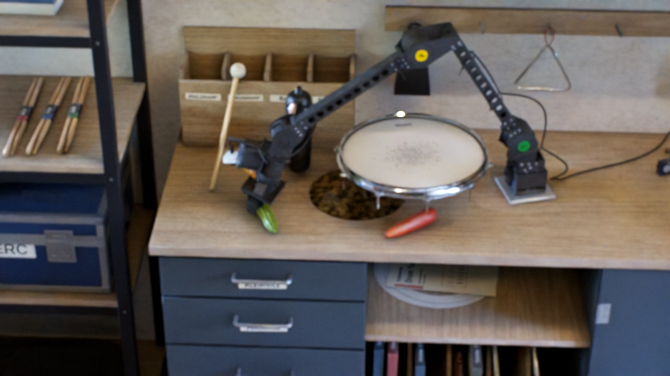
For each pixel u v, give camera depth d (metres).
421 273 3.718
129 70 3.794
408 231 3.383
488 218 3.452
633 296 3.366
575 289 3.668
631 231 3.403
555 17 3.620
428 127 3.535
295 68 3.749
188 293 3.430
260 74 3.765
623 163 3.677
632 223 3.433
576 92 3.764
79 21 3.224
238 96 3.662
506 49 3.703
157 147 3.926
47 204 3.572
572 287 3.676
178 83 3.809
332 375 3.553
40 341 4.190
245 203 3.509
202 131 3.728
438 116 3.561
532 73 3.738
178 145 3.755
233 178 3.611
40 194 3.613
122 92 3.720
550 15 3.618
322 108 3.318
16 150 3.461
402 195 3.279
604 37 3.669
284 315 3.453
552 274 3.726
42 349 4.131
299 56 3.729
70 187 3.642
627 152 3.725
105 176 3.404
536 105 3.792
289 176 3.620
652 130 3.817
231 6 3.672
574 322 3.548
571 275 3.722
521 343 3.493
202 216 3.458
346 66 3.738
